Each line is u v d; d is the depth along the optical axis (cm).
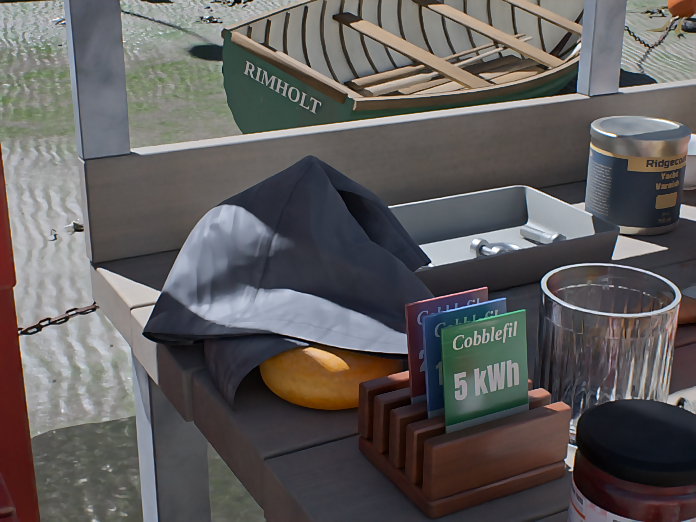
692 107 116.3
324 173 73.5
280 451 62.4
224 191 92.7
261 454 62.0
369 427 60.9
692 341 76.8
